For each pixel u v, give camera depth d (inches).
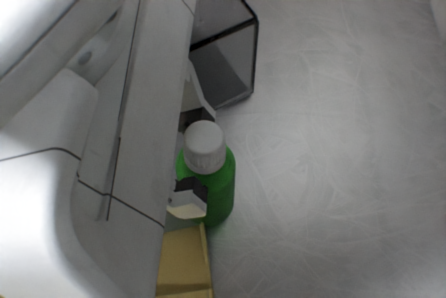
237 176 13.50
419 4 16.33
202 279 11.94
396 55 15.34
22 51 4.25
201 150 10.01
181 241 12.46
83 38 4.56
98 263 6.58
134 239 7.62
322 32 15.76
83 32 4.51
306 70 15.08
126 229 7.50
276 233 12.76
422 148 13.84
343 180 13.42
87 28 4.52
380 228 12.79
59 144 6.16
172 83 9.43
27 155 6.31
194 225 12.88
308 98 14.62
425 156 13.72
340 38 15.65
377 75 14.99
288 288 12.12
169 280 12.00
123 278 7.18
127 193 7.68
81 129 6.44
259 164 13.66
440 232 12.71
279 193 13.26
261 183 13.40
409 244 12.58
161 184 8.51
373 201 13.13
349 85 14.82
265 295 12.04
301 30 15.80
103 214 7.14
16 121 6.80
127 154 7.86
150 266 7.83
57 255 5.94
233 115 14.37
